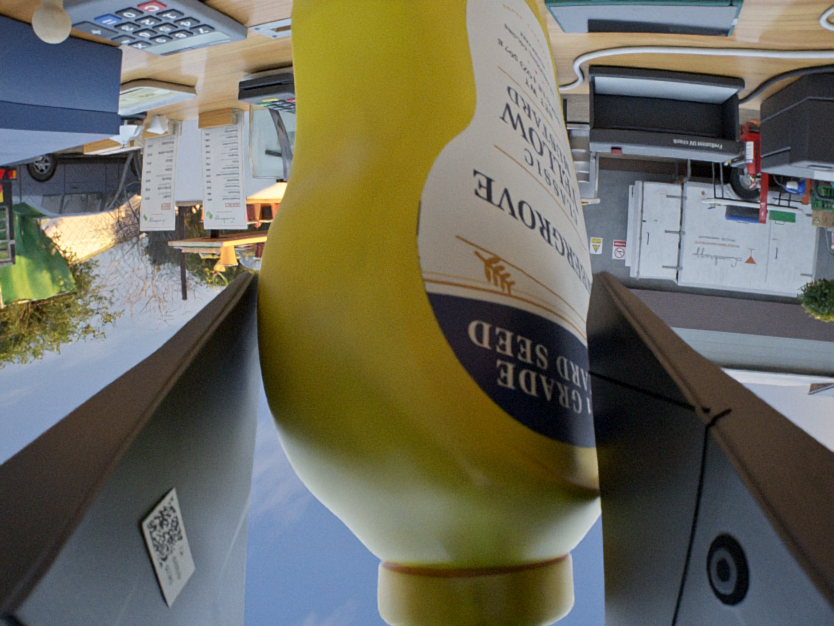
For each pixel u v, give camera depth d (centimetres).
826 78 40.1
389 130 8.7
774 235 637.9
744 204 497.8
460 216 8.4
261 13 39.0
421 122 8.6
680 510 5.7
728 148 52.1
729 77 48.3
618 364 7.9
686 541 5.4
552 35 44.5
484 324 8.0
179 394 6.3
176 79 59.2
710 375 6.0
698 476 5.3
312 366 7.5
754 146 385.0
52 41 13.1
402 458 7.2
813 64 38.8
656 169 824.4
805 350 813.4
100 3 28.4
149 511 5.4
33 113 34.5
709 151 53.1
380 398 7.1
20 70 32.6
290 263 8.1
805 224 616.0
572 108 441.6
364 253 7.4
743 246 661.5
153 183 93.5
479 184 8.8
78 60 37.7
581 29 39.3
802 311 749.3
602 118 62.8
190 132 230.6
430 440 7.1
